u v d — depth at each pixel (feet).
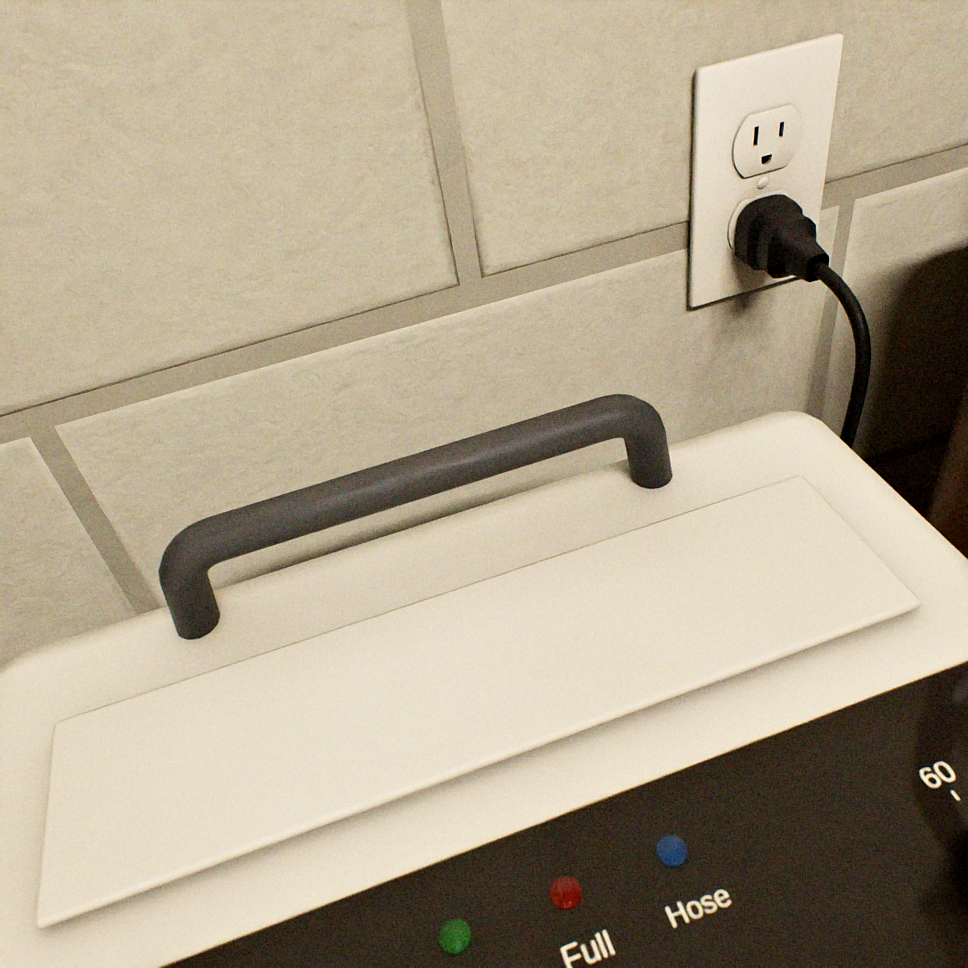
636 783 0.786
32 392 1.173
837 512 0.977
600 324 1.396
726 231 1.337
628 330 1.421
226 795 0.811
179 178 1.063
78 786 0.840
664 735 0.818
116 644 0.998
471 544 1.042
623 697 0.832
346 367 1.302
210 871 0.778
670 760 0.798
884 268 1.508
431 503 1.520
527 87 1.127
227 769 0.832
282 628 0.982
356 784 0.801
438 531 1.070
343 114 1.076
